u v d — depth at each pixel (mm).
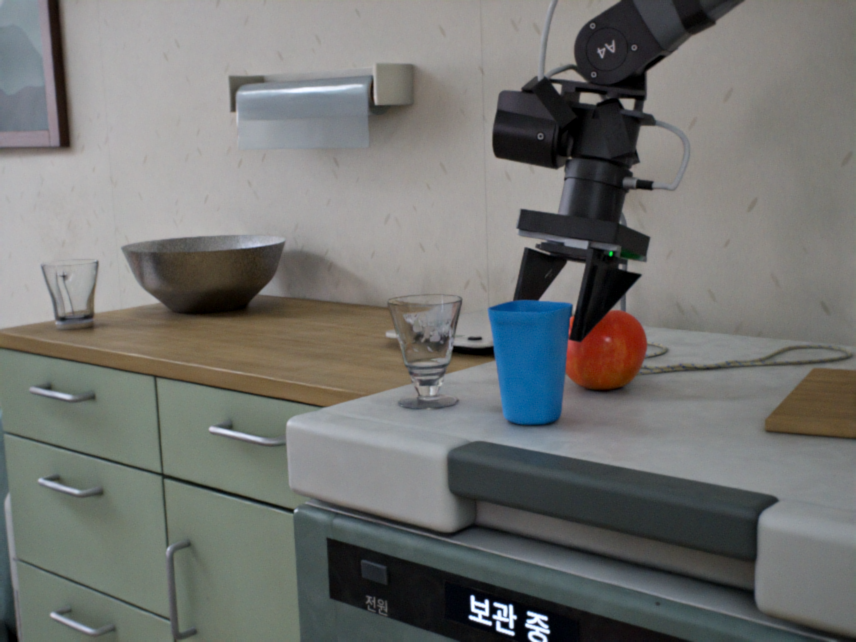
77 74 2359
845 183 1383
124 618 1675
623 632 875
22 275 2608
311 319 1786
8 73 2497
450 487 962
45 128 2436
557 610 912
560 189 1646
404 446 992
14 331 1774
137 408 1577
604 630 886
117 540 1656
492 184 1722
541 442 969
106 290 2405
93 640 1739
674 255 1544
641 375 1205
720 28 1456
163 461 1556
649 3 1015
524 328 997
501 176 1709
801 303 1440
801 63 1396
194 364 1477
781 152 1429
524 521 961
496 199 1721
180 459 1530
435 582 994
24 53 2446
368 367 1418
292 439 1081
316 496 1073
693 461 901
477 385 1186
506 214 1713
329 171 1936
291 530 1406
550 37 1619
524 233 1077
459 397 1138
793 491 822
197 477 1512
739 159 1465
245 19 2014
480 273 1761
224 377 1439
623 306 1562
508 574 941
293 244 2019
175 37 2143
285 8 1947
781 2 1401
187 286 1822
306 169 1971
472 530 1014
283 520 1413
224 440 1464
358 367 1421
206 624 1547
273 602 1448
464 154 1747
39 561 1808
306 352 1527
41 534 1792
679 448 938
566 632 909
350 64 1870
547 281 1098
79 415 1673
